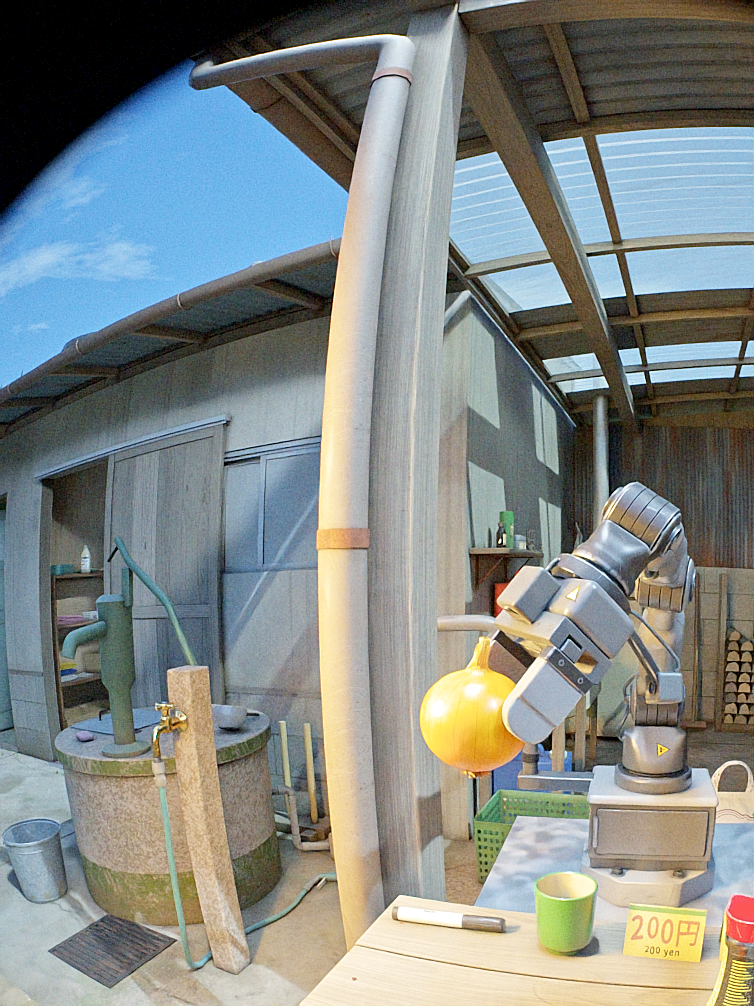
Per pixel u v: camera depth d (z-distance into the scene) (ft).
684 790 3.380
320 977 5.479
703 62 3.114
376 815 2.720
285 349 8.583
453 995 1.921
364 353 2.241
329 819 9.289
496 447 9.587
